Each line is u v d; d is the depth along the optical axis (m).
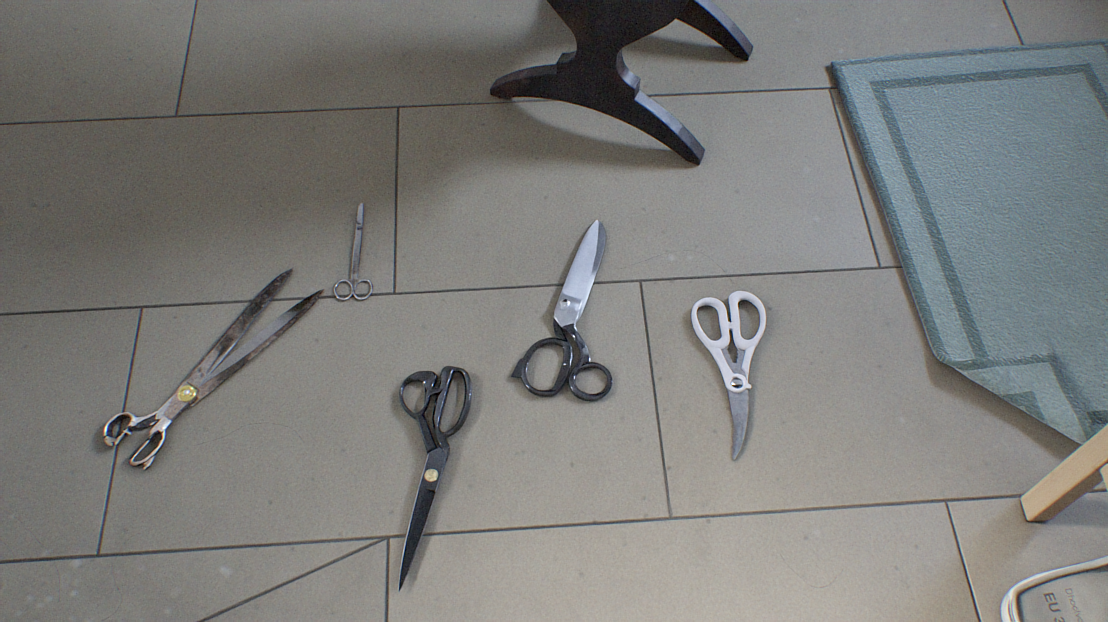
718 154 1.285
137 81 1.336
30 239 1.198
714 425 1.084
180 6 1.413
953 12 1.431
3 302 1.152
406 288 1.170
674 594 0.987
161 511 1.023
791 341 1.140
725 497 1.041
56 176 1.249
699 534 1.019
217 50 1.368
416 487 1.041
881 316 1.160
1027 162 1.278
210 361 1.108
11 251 1.189
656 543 1.013
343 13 1.410
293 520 1.021
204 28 1.390
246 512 1.024
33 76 1.338
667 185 1.257
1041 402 1.083
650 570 0.999
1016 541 1.020
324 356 1.121
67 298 1.156
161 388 1.097
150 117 1.305
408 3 1.423
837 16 1.423
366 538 1.013
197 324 1.140
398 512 1.027
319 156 1.273
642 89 1.342
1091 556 1.013
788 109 1.328
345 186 1.248
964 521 1.031
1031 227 1.223
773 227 1.225
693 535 1.018
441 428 1.077
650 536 1.017
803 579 0.996
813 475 1.055
